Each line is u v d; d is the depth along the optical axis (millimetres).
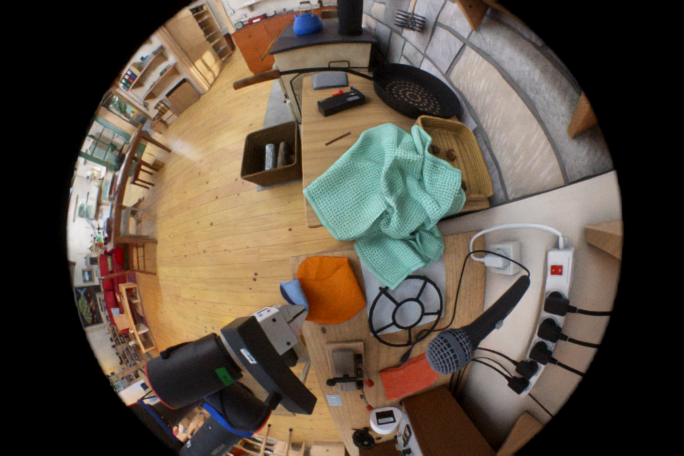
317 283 305
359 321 307
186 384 56
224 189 1107
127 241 560
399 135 260
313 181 266
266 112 1159
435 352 106
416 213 263
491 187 244
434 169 237
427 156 220
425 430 136
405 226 259
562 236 80
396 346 282
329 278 307
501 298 116
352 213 277
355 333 305
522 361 96
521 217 192
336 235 296
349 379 251
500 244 230
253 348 88
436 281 312
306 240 1078
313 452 615
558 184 87
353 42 356
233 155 1130
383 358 299
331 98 276
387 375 285
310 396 102
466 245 318
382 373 285
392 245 312
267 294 1050
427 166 231
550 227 116
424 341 302
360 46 387
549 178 105
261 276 1059
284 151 989
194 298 1035
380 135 288
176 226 1085
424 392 286
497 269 237
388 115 299
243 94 1201
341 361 276
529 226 153
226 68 1307
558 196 87
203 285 1047
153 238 1075
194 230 1082
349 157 265
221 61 1121
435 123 270
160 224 1088
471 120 271
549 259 104
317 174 287
